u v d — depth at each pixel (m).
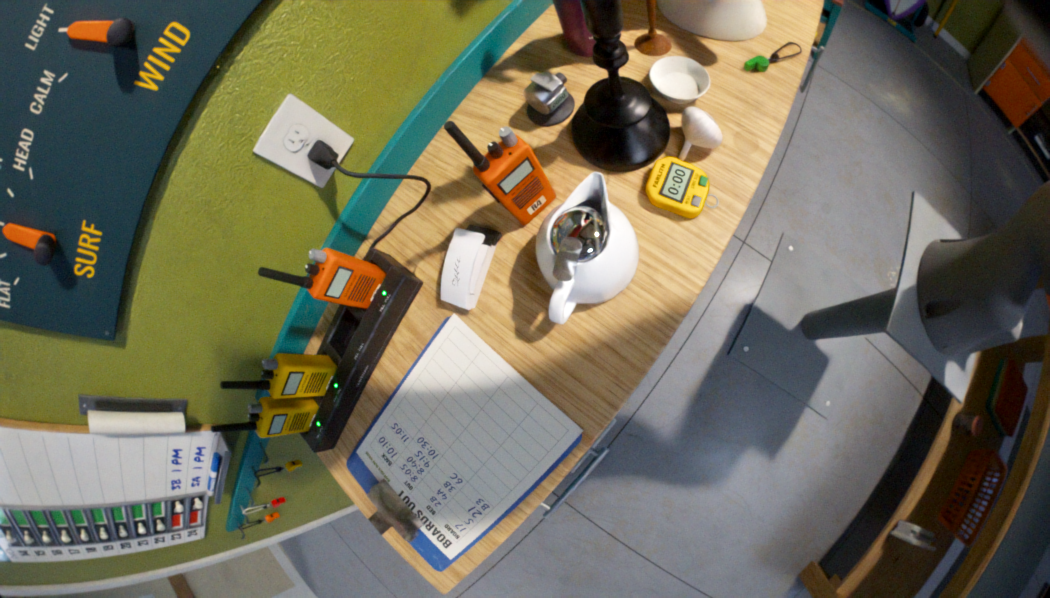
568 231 0.308
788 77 0.340
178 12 0.125
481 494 0.382
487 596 1.176
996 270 0.154
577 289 0.335
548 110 0.415
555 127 0.440
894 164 0.890
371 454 0.442
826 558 0.743
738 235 1.138
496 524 0.370
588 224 0.304
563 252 0.307
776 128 0.341
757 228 1.116
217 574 1.067
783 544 0.845
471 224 0.454
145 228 0.219
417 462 0.417
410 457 0.421
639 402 1.162
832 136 1.029
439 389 0.424
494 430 0.392
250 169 0.310
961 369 0.273
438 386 0.425
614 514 1.105
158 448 0.301
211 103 0.224
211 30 0.167
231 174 0.292
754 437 0.996
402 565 1.329
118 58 0.098
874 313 0.554
